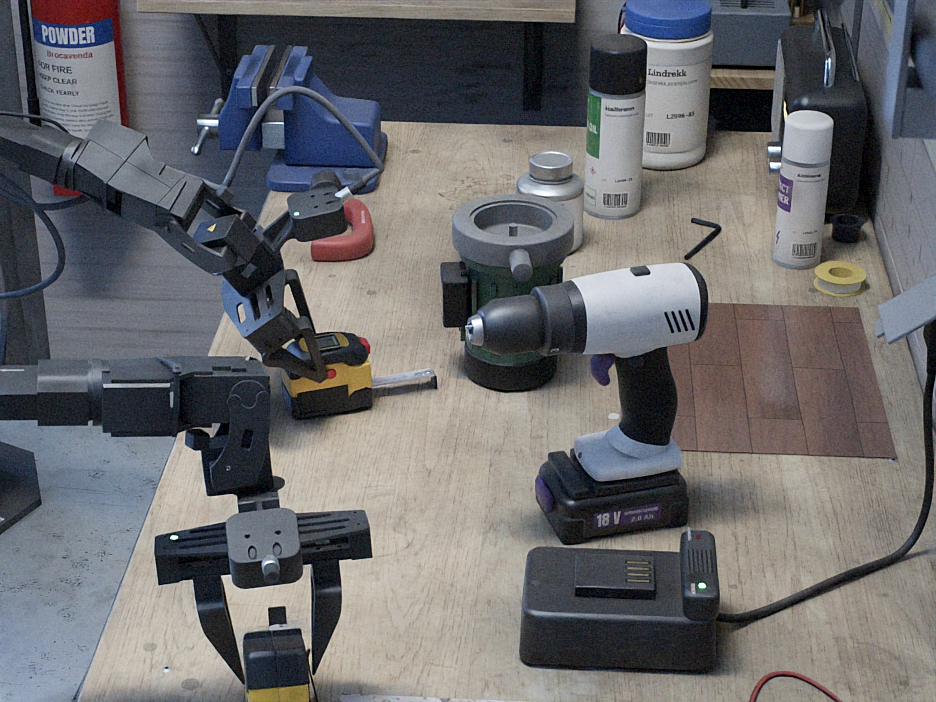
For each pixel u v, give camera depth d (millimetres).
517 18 2811
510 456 1700
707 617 1404
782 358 1859
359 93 3247
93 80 3093
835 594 1517
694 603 1399
